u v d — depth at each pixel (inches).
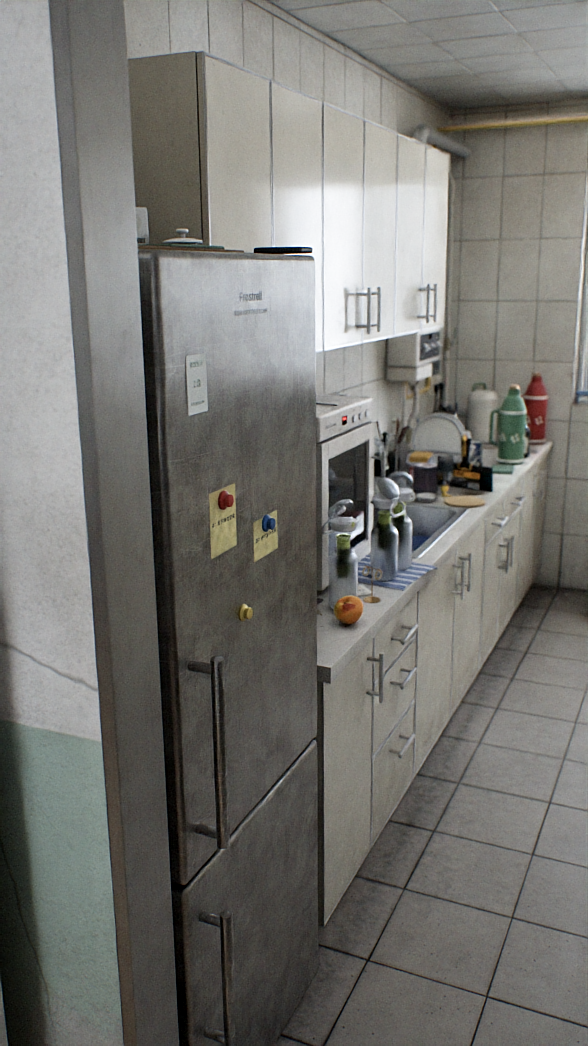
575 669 156.27
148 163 77.33
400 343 157.90
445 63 141.65
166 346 52.22
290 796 76.21
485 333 189.68
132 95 76.41
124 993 55.90
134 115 76.78
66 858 55.07
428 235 133.19
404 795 119.14
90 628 49.90
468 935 93.91
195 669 57.90
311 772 80.14
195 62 73.51
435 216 135.44
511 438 165.46
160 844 56.79
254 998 73.42
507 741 132.61
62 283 45.23
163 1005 59.20
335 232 101.41
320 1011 84.43
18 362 47.51
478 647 144.49
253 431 63.34
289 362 67.61
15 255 45.97
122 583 50.17
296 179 91.01
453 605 126.19
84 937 56.12
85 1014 57.82
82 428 46.89
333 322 103.45
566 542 193.33
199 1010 64.53
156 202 77.90
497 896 99.72
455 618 128.05
